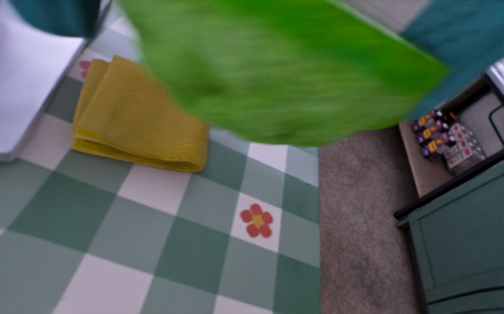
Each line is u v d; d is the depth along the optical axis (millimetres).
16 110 276
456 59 55
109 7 453
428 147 1891
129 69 368
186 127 355
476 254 1206
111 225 277
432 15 61
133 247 275
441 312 1233
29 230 244
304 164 456
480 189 1302
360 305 1270
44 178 272
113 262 260
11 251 232
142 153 313
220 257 308
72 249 250
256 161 411
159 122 346
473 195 1321
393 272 1474
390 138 2272
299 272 342
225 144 402
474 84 2203
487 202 1251
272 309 303
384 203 1765
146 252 278
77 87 344
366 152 1998
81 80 353
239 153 405
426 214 1506
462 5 54
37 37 335
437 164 1939
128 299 249
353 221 1550
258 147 429
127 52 416
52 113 311
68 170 286
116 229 277
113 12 450
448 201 1420
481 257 1185
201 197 338
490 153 1972
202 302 276
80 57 372
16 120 271
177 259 287
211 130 405
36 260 235
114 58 368
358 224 1555
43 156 282
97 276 248
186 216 317
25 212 249
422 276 1381
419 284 1473
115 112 325
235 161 393
